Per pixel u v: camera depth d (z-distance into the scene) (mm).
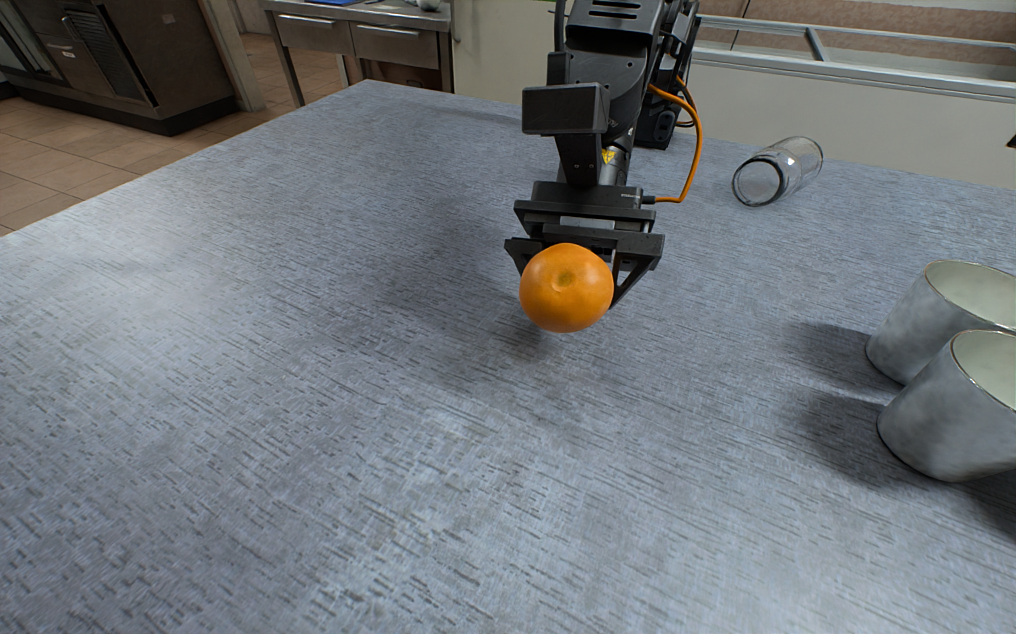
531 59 1480
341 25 1756
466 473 305
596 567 263
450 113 827
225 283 450
